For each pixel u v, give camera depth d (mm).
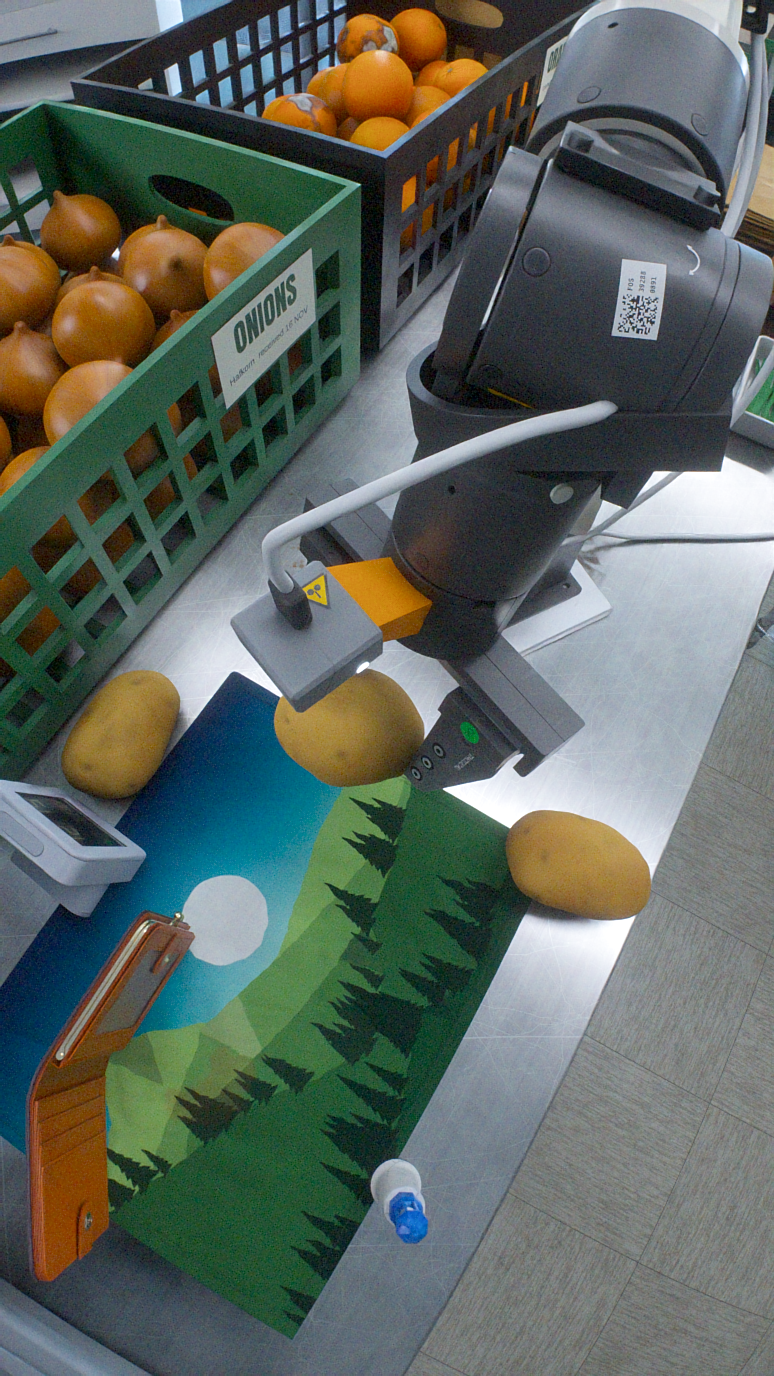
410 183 631
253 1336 344
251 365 461
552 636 516
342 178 458
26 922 436
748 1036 1208
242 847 458
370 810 470
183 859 454
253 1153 385
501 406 201
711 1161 1121
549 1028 417
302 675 207
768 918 1295
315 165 504
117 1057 404
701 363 150
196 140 481
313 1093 400
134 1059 404
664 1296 1030
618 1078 1180
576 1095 1169
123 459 399
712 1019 1220
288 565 549
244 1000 420
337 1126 392
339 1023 416
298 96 651
